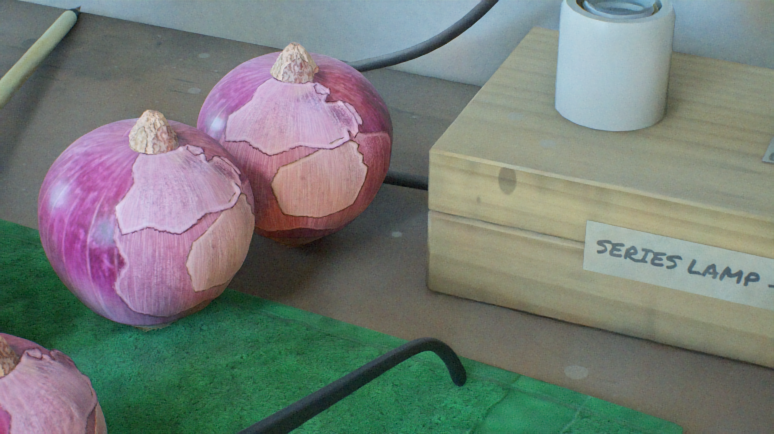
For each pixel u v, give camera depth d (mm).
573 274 671
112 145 631
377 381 642
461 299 696
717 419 632
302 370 647
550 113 698
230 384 639
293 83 685
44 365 522
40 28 906
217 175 631
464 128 686
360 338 665
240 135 681
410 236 736
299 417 567
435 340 615
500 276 684
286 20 891
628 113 682
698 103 707
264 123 677
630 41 668
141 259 618
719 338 660
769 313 647
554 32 762
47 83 852
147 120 626
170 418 621
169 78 858
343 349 659
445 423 621
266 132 677
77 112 827
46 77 858
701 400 642
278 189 680
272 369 647
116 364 649
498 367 658
